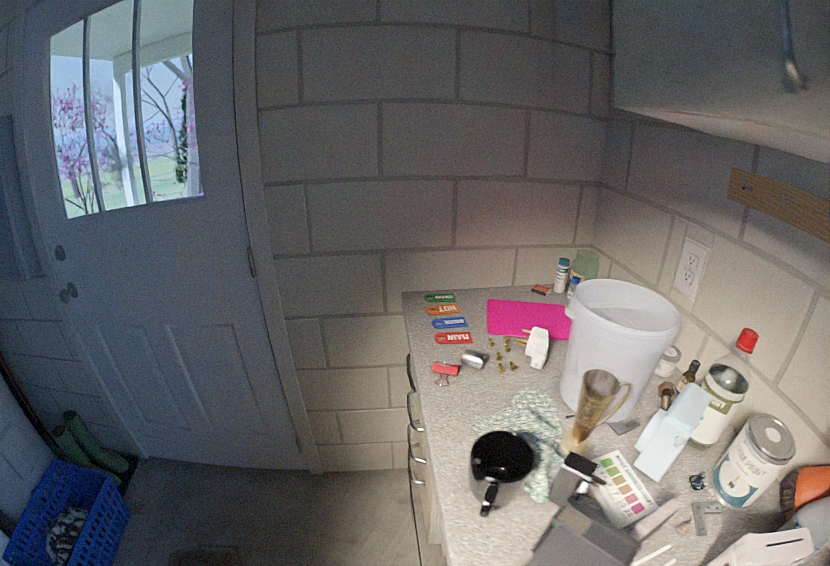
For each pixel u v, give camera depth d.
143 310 0.957
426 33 0.733
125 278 0.901
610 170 0.896
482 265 1.025
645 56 0.359
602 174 0.939
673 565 0.270
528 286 1.041
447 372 0.674
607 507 0.381
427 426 0.558
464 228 0.969
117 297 0.923
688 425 0.350
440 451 0.508
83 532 0.636
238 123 0.761
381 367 1.147
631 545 0.249
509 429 0.537
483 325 0.845
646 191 0.753
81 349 0.970
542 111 0.847
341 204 0.902
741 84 0.220
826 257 0.278
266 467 1.339
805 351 0.318
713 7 0.215
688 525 0.303
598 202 0.977
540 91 0.821
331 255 0.961
